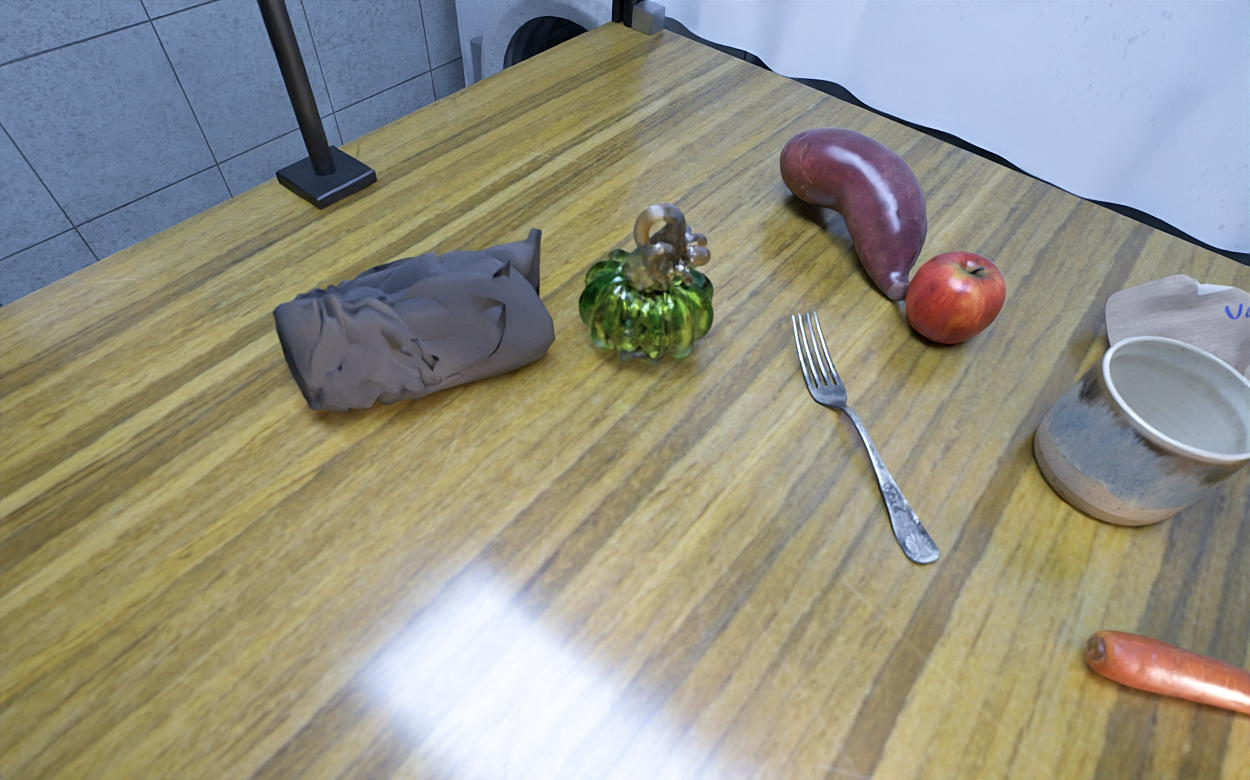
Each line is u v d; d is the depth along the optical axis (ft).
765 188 2.038
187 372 1.489
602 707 1.109
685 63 2.511
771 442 1.458
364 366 1.323
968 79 2.167
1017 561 1.313
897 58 2.234
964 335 1.586
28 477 1.309
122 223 3.754
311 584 1.209
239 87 3.850
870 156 1.711
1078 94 1.968
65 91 3.231
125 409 1.419
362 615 1.180
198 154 3.874
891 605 1.244
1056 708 1.144
